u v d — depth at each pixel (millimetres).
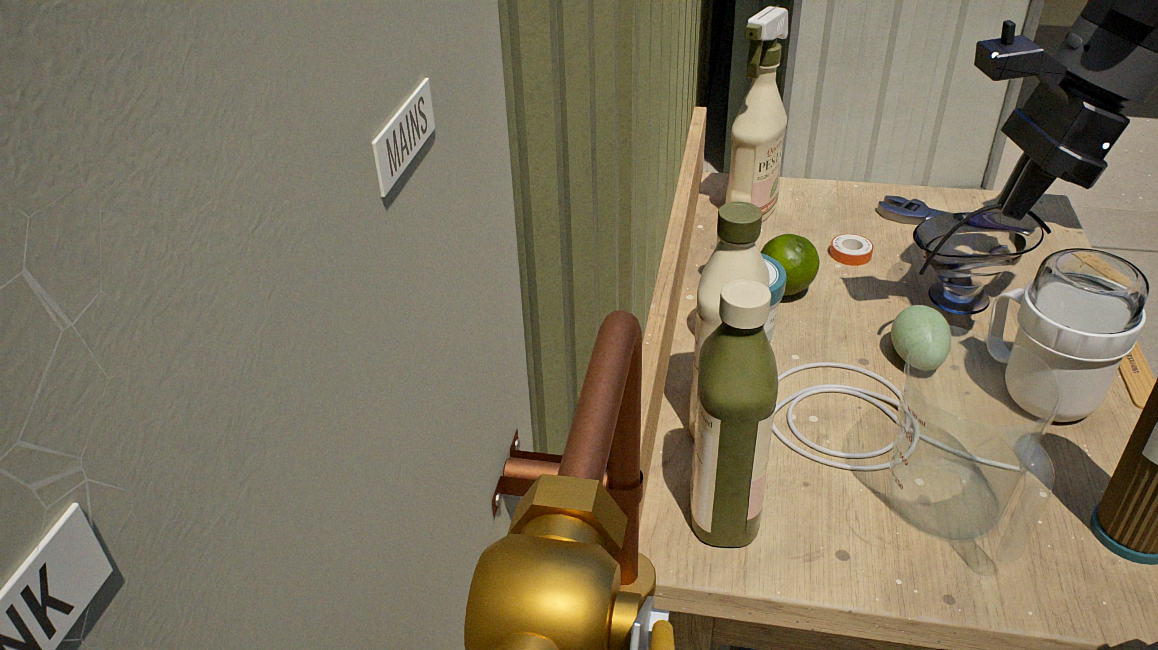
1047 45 4030
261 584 274
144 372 210
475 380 485
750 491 750
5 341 169
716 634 900
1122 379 957
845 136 2773
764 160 1167
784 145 2723
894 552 786
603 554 323
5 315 169
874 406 933
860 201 1266
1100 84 783
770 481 854
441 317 420
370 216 329
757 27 1052
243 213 246
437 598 454
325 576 320
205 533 242
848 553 786
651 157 1970
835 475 858
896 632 748
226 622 256
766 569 775
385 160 334
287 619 294
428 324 403
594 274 1252
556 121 923
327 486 314
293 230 274
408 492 397
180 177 217
